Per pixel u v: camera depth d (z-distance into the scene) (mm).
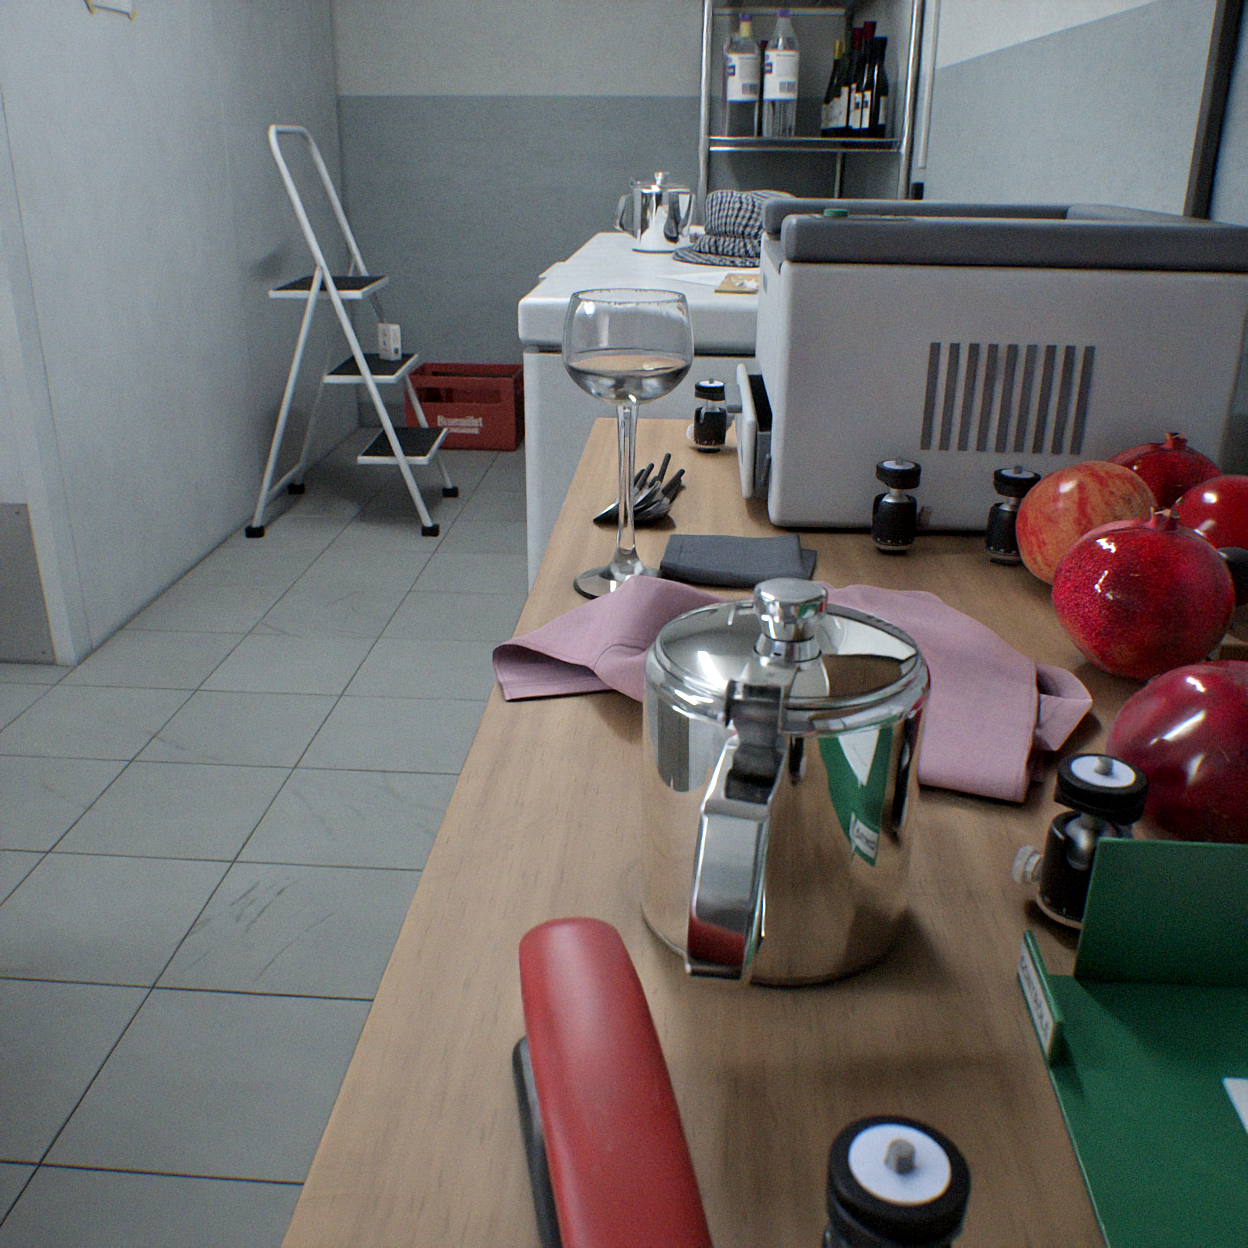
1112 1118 370
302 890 1787
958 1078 390
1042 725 605
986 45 2077
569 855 512
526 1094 372
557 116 4191
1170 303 849
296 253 3858
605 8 4050
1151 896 417
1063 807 551
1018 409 885
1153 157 1292
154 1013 1530
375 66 4167
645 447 1194
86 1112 1369
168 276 2924
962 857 512
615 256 2064
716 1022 415
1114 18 1424
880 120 3015
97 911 1731
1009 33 1920
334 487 3858
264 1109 1379
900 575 846
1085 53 1532
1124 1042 401
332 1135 366
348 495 3772
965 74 2240
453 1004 423
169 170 2904
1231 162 1099
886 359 878
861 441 902
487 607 2876
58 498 2449
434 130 4235
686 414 1547
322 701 2390
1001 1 1976
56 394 2424
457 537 3382
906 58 2902
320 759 2166
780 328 882
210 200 3158
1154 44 1294
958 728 588
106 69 2571
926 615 721
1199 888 414
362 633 2719
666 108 4158
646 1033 328
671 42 4077
